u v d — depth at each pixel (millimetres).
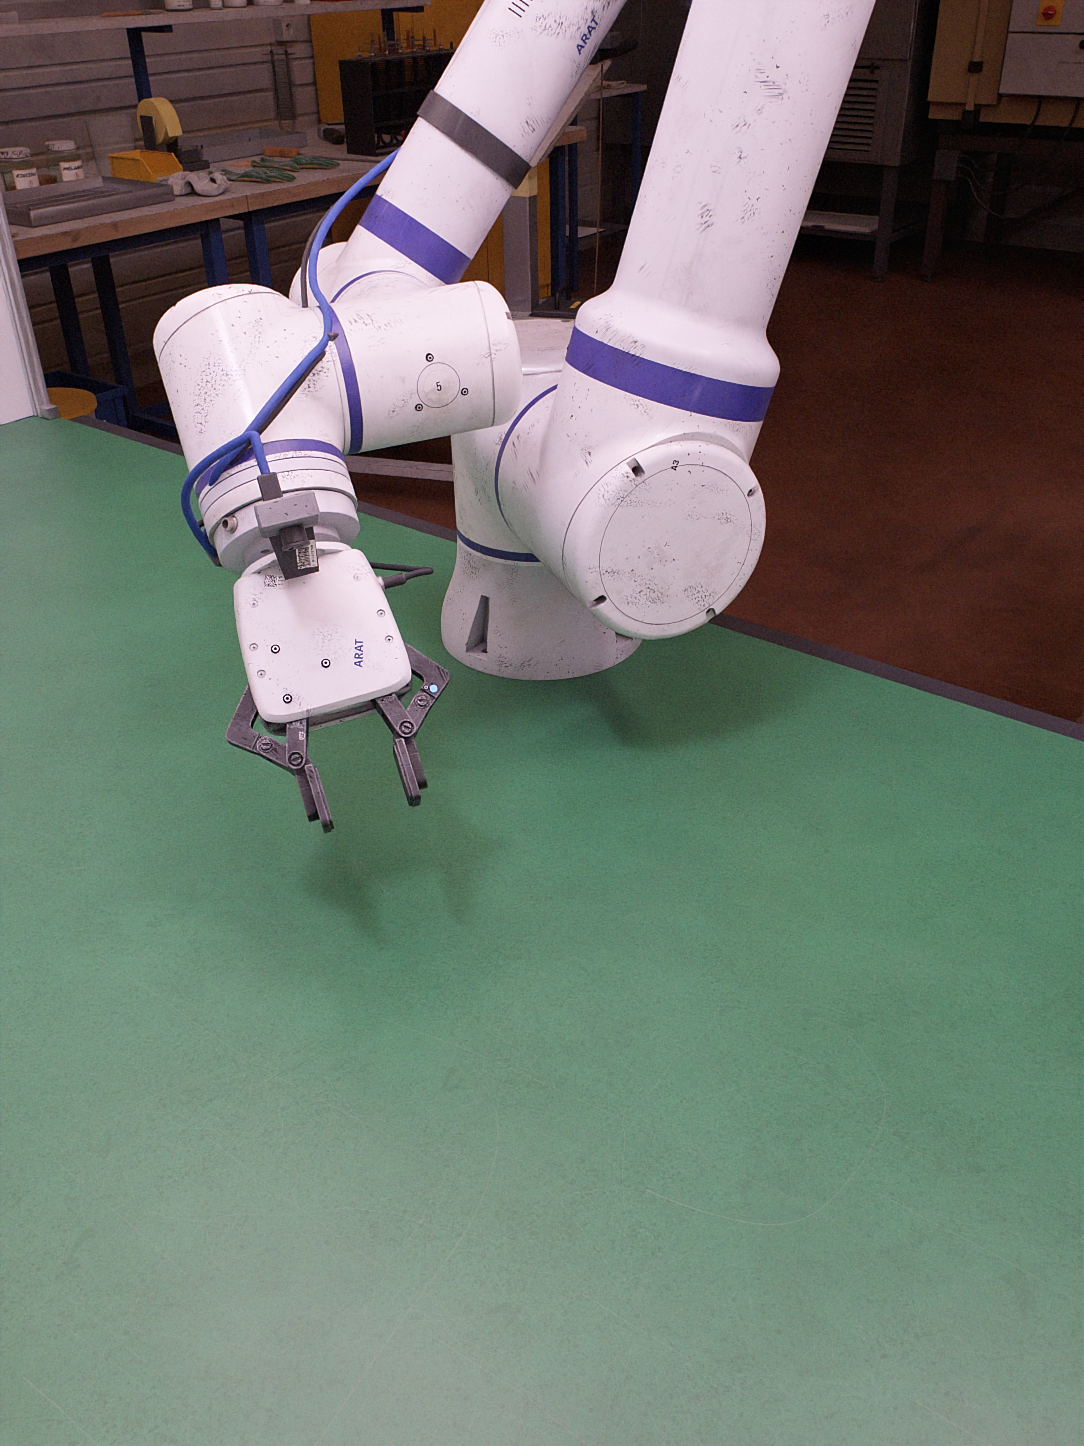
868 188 6752
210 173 3316
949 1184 694
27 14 3354
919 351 4858
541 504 957
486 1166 710
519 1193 694
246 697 801
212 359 805
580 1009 812
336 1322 631
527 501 981
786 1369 606
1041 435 4035
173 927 886
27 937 880
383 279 900
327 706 793
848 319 5274
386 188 937
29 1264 662
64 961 859
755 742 1075
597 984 831
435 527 1487
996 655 2824
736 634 1241
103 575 1383
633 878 923
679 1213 681
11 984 841
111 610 1310
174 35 4330
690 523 926
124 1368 613
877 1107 740
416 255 936
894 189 5605
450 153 915
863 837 960
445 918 889
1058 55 4942
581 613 1158
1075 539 3349
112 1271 658
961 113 5354
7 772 1056
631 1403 594
